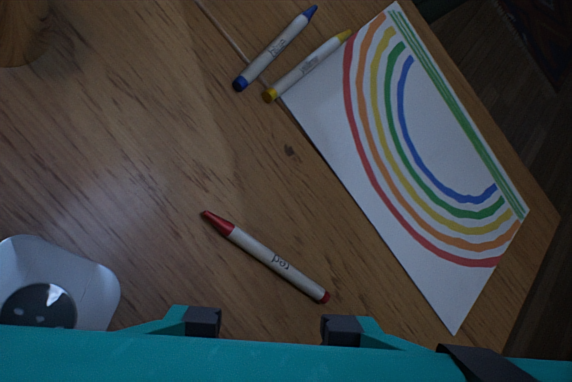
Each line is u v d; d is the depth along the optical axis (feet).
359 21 1.088
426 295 1.044
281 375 0.238
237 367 0.245
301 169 0.940
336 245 0.951
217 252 0.824
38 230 0.692
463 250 1.127
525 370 0.256
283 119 0.939
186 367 0.243
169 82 0.832
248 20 0.936
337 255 0.949
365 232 0.994
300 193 0.929
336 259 0.946
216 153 0.854
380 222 1.013
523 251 1.246
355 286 0.958
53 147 0.721
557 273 5.606
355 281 0.960
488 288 1.155
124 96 0.788
